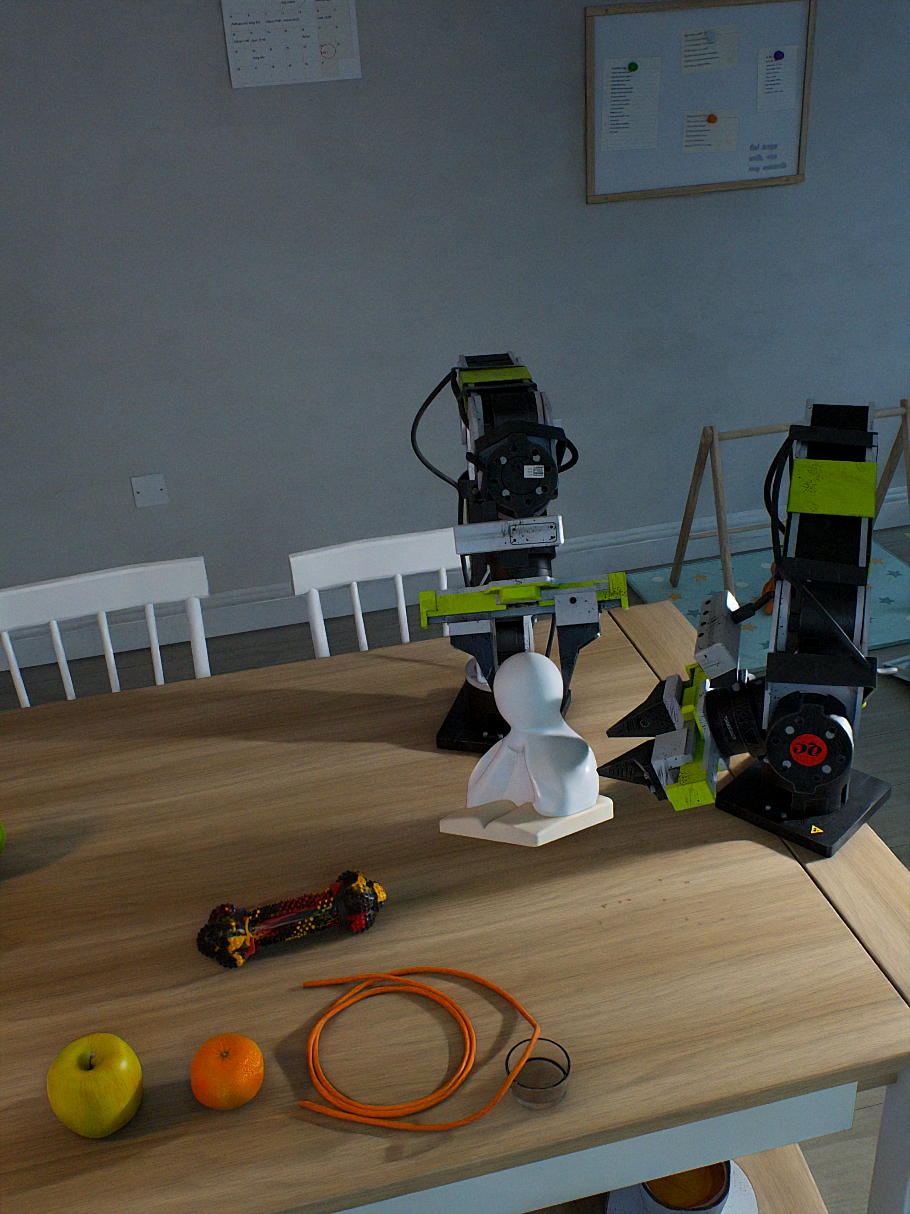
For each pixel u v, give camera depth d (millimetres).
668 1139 1042
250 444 3141
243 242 2913
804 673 881
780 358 3389
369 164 2900
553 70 2903
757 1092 1010
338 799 1401
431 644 1713
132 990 1151
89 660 3268
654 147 3033
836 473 1027
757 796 1335
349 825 1357
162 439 3081
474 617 1079
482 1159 967
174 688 1646
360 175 2907
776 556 951
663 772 948
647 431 3394
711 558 3601
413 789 1410
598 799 1052
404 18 2776
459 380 1260
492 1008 1105
